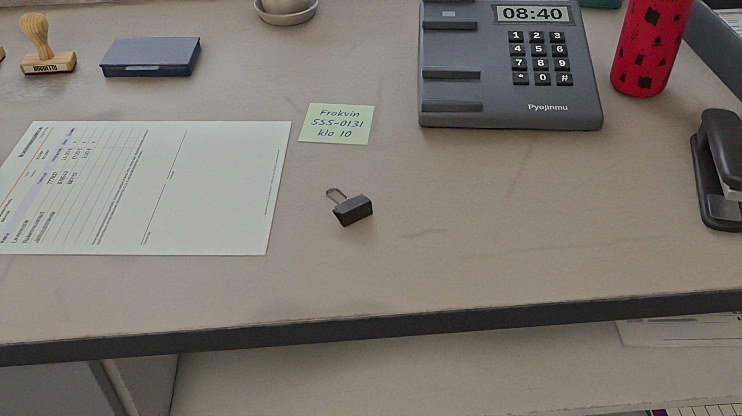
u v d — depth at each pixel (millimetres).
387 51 852
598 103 704
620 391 780
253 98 773
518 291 545
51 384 583
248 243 591
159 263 575
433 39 772
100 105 767
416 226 605
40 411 610
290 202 633
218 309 536
